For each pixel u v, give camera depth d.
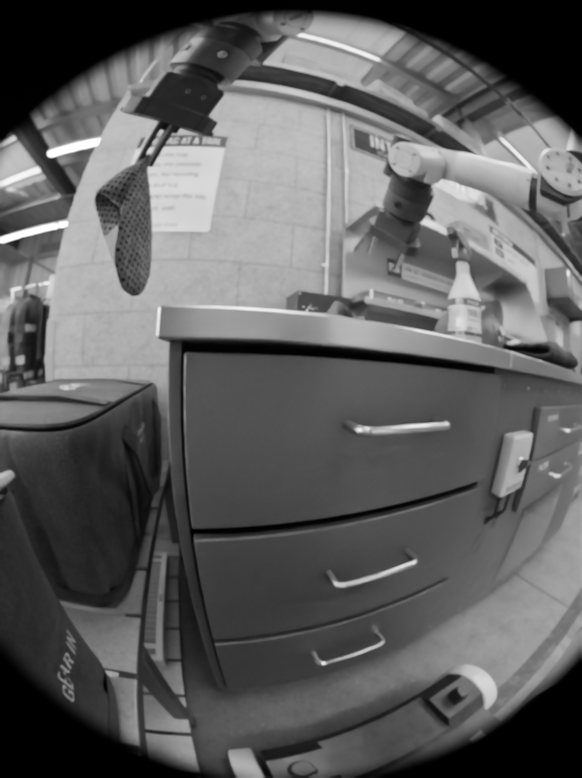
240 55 0.123
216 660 0.376
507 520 0.585
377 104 0.967
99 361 0.910
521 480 0.508
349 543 0.384
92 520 0.286
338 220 1.105
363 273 1.127
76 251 0.799
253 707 0.403
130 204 0.200
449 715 0.214
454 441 0.420
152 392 0.755
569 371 0.567
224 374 0.299
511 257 1.519
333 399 0.341
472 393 0.419
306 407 0.332
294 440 0.334
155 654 0.443
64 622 0.130
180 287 0.967
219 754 0.220
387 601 0.445
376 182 1.129
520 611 0.598
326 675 0.530
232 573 0.336
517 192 0.227
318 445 0.344
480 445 0.448
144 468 0.497
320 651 0.423
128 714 0.122
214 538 0.325
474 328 0.442
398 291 1.191
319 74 0.778
